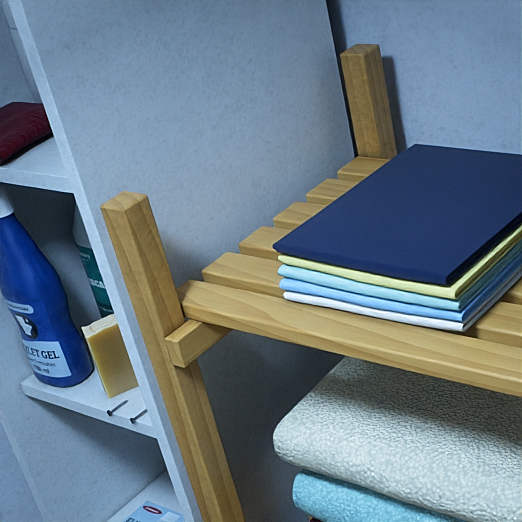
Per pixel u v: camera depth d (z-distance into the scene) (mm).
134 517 1623
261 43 1205
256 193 1252
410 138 1357
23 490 1554
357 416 1187
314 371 1408
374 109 1286
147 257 1066
